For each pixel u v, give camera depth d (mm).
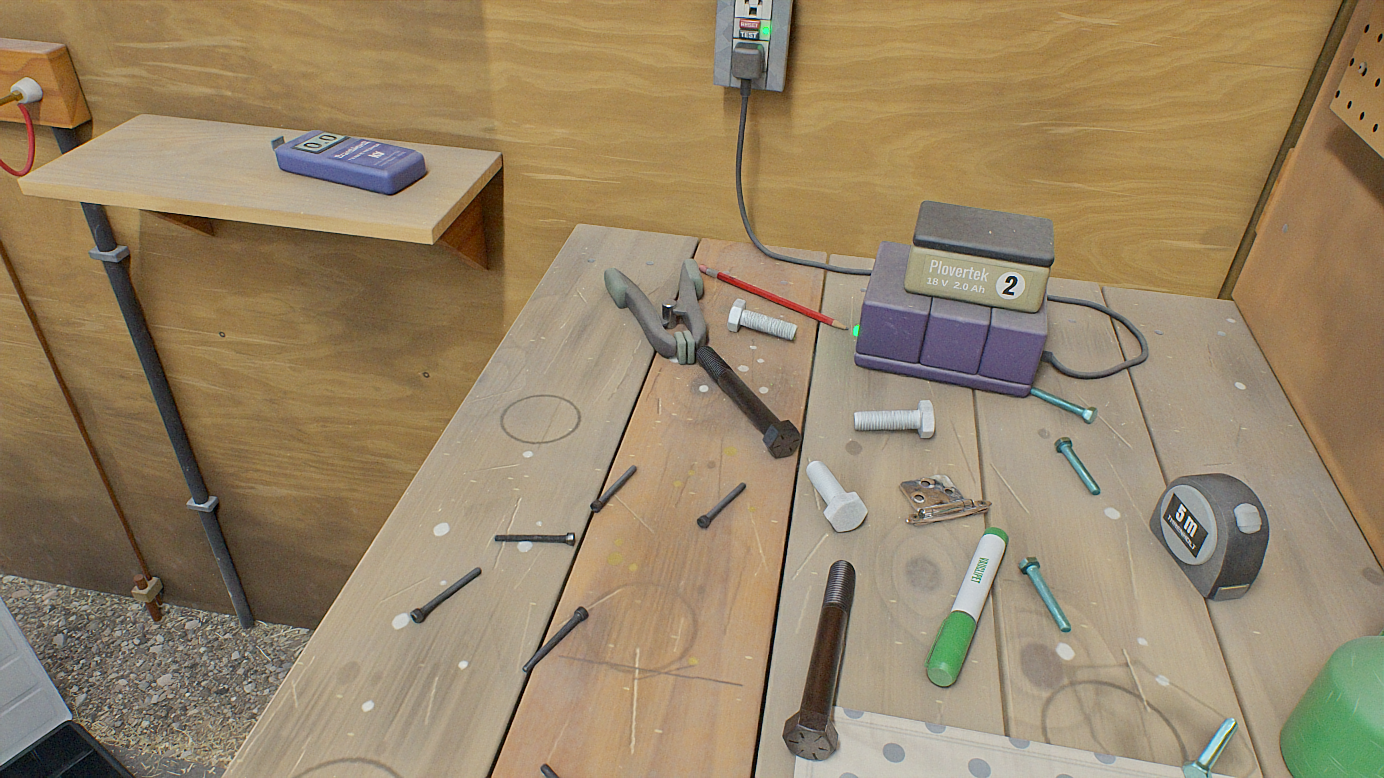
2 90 1098
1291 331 819
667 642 580
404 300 1215
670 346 814
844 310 907
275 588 1624
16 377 1437
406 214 929
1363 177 739
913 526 670
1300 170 843
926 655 579
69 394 1420
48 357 1374
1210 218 964
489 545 642
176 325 1314
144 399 1413
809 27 927
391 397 1318
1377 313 694
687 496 687
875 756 520
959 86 934
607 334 859
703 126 1006
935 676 556
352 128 1085
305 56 1043
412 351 1262
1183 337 889
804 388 801
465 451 720
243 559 1593
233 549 1582
